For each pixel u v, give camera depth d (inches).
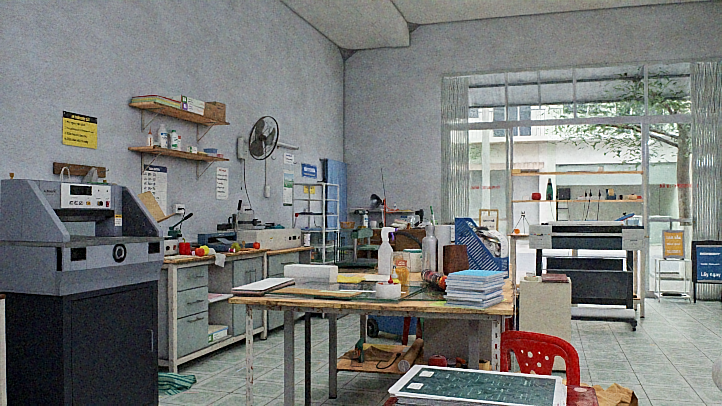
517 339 85.31
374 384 144.61
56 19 138.74
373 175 333.65
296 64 275.72
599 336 199.48
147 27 171.79
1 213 101.30
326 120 313.20
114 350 109.52
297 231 231.90
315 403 129.82
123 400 111.64
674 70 320.02
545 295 154.39
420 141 325.47
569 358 80.94
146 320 118.66
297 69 276.83
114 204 122.43
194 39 195.30
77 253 101.40
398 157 329.25
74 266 98.94
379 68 333.27
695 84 283.12
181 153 174.96
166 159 181.05
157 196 176.48
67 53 142.31
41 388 99.27
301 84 281.36
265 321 195.41
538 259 229.32
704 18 281.55
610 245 213.16
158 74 177.03
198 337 159.06
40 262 98.31
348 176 338.28
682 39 284.68
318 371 156.57
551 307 153.88
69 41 142.86
